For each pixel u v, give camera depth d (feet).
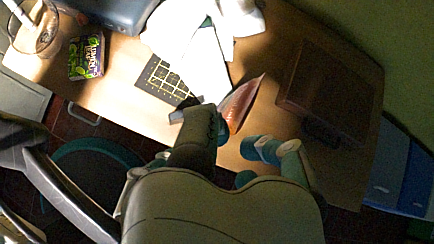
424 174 2.739
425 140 2.706
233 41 1.541
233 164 1.445
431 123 2.213
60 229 1.905
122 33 1.362
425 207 2.700
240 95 0.905
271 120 1.533
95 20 1.265
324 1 1.549
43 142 0.212
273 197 0.227
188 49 1.443
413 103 2.115
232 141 1.461
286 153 0.434
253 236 0.207
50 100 3.435
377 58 1.840
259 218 0.217
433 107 1.912
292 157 0.409
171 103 1.404
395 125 2.847
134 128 1.347
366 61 1.825
